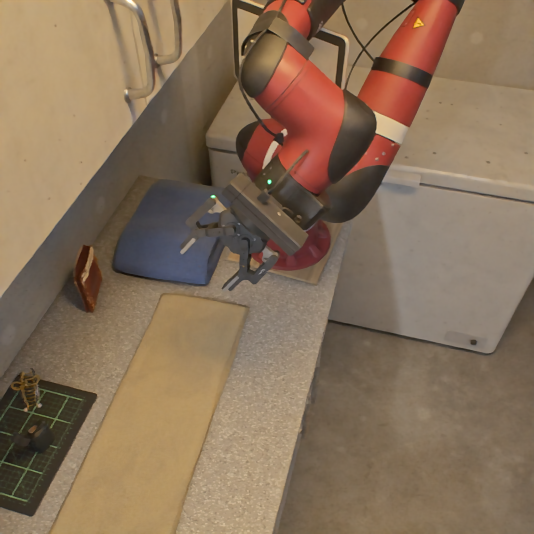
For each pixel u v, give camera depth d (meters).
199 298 1.258
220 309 1.237
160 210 1.387
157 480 0.985
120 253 1.295
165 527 0.931
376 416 2.068
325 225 1.406
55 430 1.055
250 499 0.973
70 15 0.583
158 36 0.790
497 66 2.048
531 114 1.863
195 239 0.854
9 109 0.522
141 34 0.662
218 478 0.998
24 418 1.071
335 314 2.276
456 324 2.126
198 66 1.848
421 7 0.903
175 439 1.036
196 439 1.035
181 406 1.081
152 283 1.302
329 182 0.767
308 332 1.210
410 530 1.802
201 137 2.014
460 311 2.069
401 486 1.896
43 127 0.577
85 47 0.621
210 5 0.958
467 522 1.819
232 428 1.061
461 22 1.972
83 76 0.629
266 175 0.777
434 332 2.194
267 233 0.740
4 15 0.491
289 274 1.310
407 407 2.093
